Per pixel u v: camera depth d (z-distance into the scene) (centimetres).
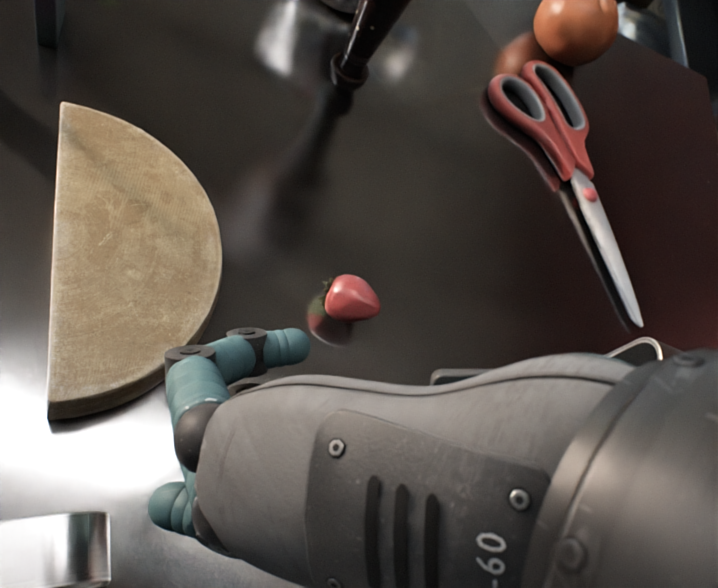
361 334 31.7
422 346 32.8
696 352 8.3
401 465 9.8
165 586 23.5
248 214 32.3
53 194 28.8
